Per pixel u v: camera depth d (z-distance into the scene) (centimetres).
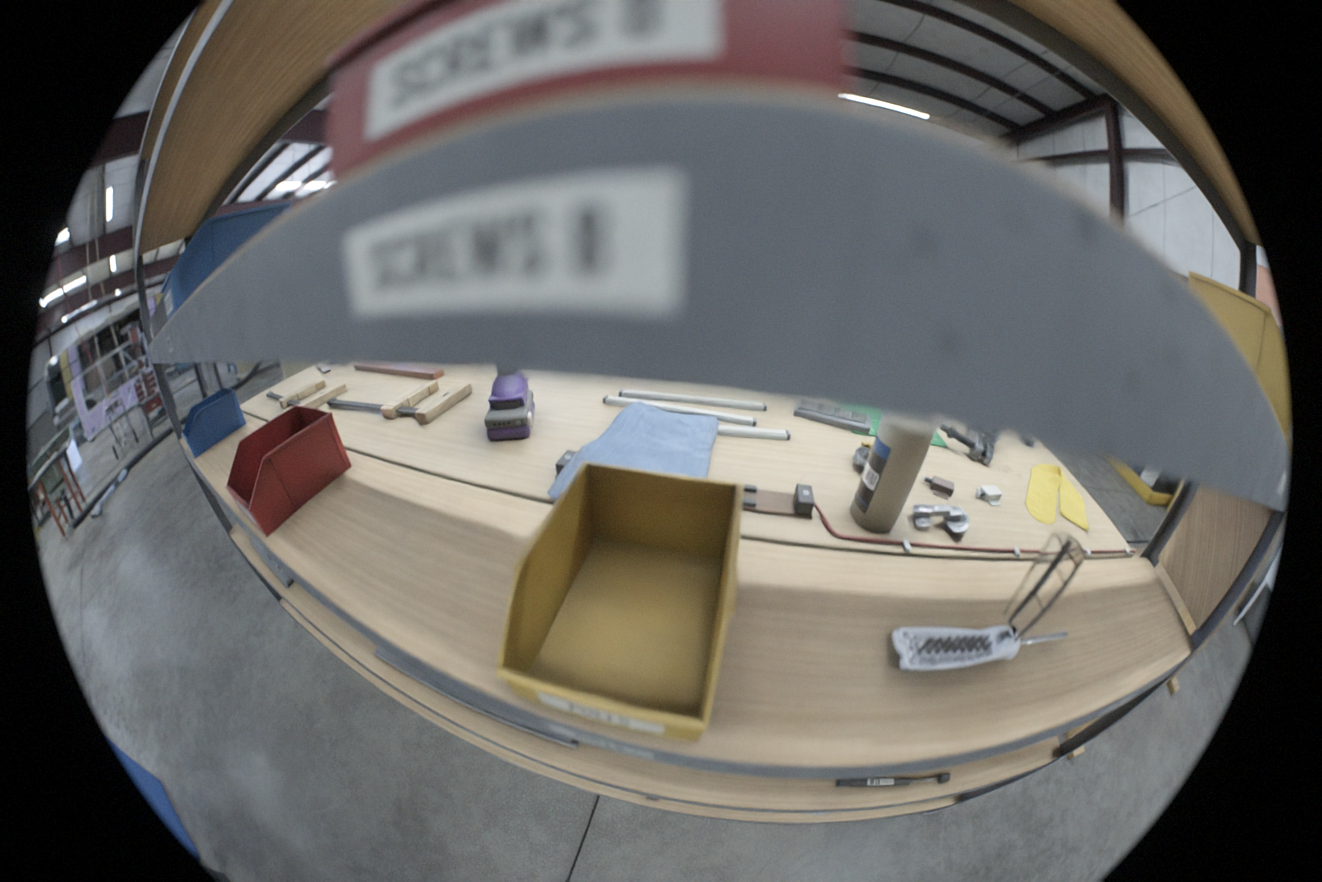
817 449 59.3
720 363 6.3
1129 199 138.9
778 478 52.1
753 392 6.4
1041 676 18.1
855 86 443.8
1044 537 36.6
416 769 63.5
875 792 34.4
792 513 44.6
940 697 20.4
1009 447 60.9
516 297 6.4
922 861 35.1
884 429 37.7
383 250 6.5
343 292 7.3
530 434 61.6
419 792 57.2
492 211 5.7
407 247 6.3
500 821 56.3
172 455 171.5
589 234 5.6
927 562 34.1
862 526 42.9
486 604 30.1
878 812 48.5
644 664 25.9
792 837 54.2
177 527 105.1
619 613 30.1
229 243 19.8
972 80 270.3
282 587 59.4
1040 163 307.9
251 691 58.7
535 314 6.6
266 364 398.5
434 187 5.6
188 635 57.9
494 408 59.9
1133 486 163.1
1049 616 23.6
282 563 30.1
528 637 24.2
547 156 5.0
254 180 461.2
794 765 18.2
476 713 48.0
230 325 10.0
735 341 6.0
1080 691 14.3
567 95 5.2
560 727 22.3
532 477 51.0
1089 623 20.3
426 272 6.5
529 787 67.4
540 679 24.0
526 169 5.2
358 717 71.5
